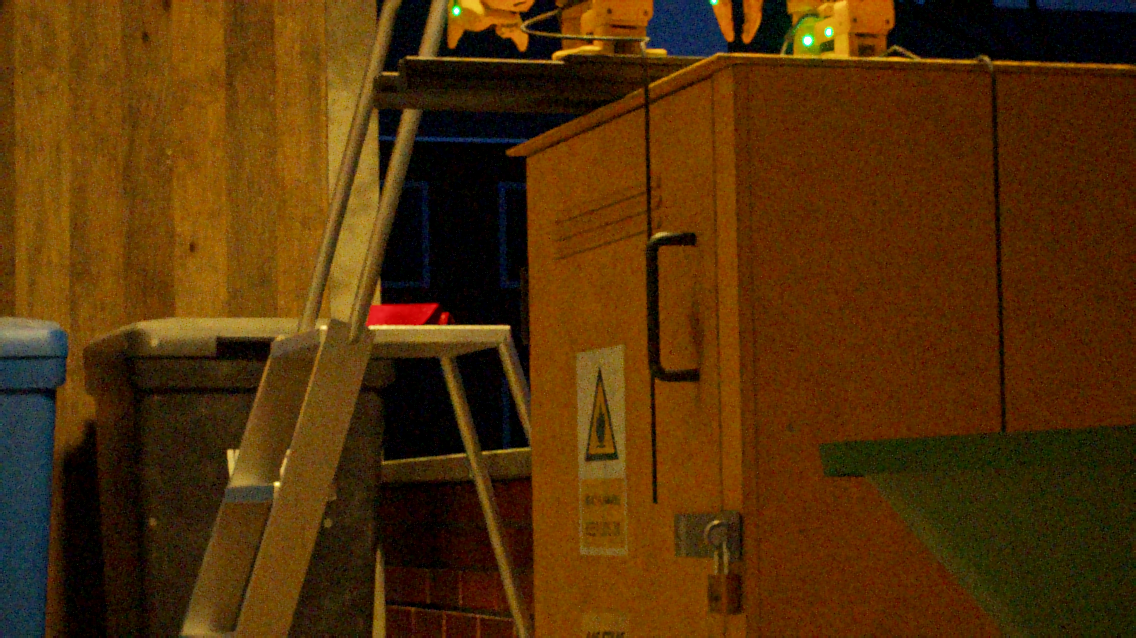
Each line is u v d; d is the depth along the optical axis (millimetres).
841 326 2424
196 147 5475
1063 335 2485
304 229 5525
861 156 2441
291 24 5550
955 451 1280
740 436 2393
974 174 2471
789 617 2391
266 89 5520
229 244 5485
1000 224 2475
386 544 5491
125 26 5456
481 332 3616
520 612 3930
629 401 2673
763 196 2412
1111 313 2501
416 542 5267
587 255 2798
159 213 5442
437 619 5118
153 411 4782
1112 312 2501
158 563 4786
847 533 2412
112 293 5403
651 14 2690
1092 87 2511
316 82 5550
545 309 2933
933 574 2433
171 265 5439
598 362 2762
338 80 5549
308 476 3507
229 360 4808
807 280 2418
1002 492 1281
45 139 5390
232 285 5480
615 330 2713
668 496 2567
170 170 5452
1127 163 2516
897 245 2445
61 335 4725
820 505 2407
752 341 2400
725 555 2390
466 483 4963
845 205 2434
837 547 2409
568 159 2858
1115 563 1222
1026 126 2490
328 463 3517
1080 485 1222
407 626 5329
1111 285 2503
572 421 2843
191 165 5471
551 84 2614
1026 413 2470
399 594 5392
